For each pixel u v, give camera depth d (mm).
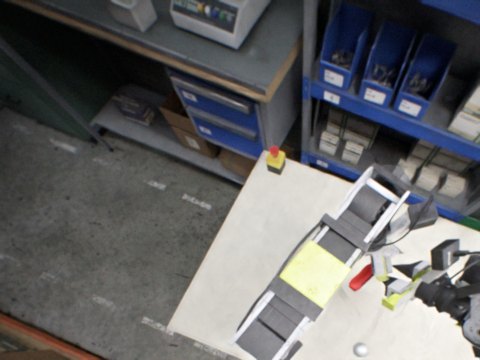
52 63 1253
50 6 693
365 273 444
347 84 759
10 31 1085
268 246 708
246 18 660
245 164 1342
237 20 637
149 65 1358
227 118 864
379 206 221
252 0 653
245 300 667
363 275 445
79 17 687
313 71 796
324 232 219
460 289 280
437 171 1046
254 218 726
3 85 1293
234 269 686
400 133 1117
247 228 717
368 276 440
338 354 647
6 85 1279
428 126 770
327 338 656
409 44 723
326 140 1038
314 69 798
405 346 663
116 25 687
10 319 1216
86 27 711
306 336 654
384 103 761
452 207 1078
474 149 770
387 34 720
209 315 652
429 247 737
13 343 1114
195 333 639
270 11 735
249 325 195
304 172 773
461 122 732
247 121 833
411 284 359
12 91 1317
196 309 653
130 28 687
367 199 223
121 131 1442
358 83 794
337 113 1017
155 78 1432
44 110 1377
